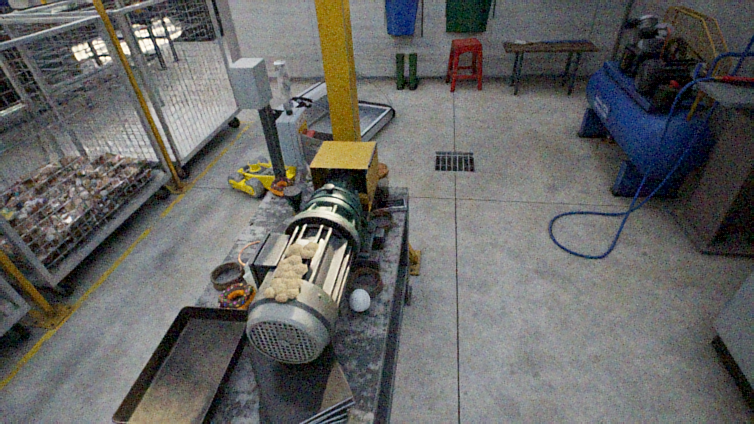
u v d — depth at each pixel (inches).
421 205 95.33
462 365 60.94
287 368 33.28
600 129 116.11
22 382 63.10
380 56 166.10
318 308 29.65
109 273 82.45
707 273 72.86
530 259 78.48
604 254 77.62
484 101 145.30
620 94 95.76
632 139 85.16
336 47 53.49
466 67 160.29
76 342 68.78
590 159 107.85
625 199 92.44
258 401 33.64
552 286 72.56
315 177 46.99
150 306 74.45
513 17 149.08
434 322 67.69
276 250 35.70
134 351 66.57
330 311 30.71
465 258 79.80
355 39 163.45
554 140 117.85
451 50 154.29
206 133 119.26
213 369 36.22
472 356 62.08
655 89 83.47
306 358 31.10
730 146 71.37
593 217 87.83
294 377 32.58
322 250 33.79
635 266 75.31
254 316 29.22
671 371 58.18
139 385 34.14
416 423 54.37
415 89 159.30
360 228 43.88
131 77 89.00
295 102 127.77
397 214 53.71
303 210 40.79
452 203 95.24
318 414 30.22
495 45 156.18
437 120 134.30
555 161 108.10
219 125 123.83
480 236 84.94
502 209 92.15
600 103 102.62
